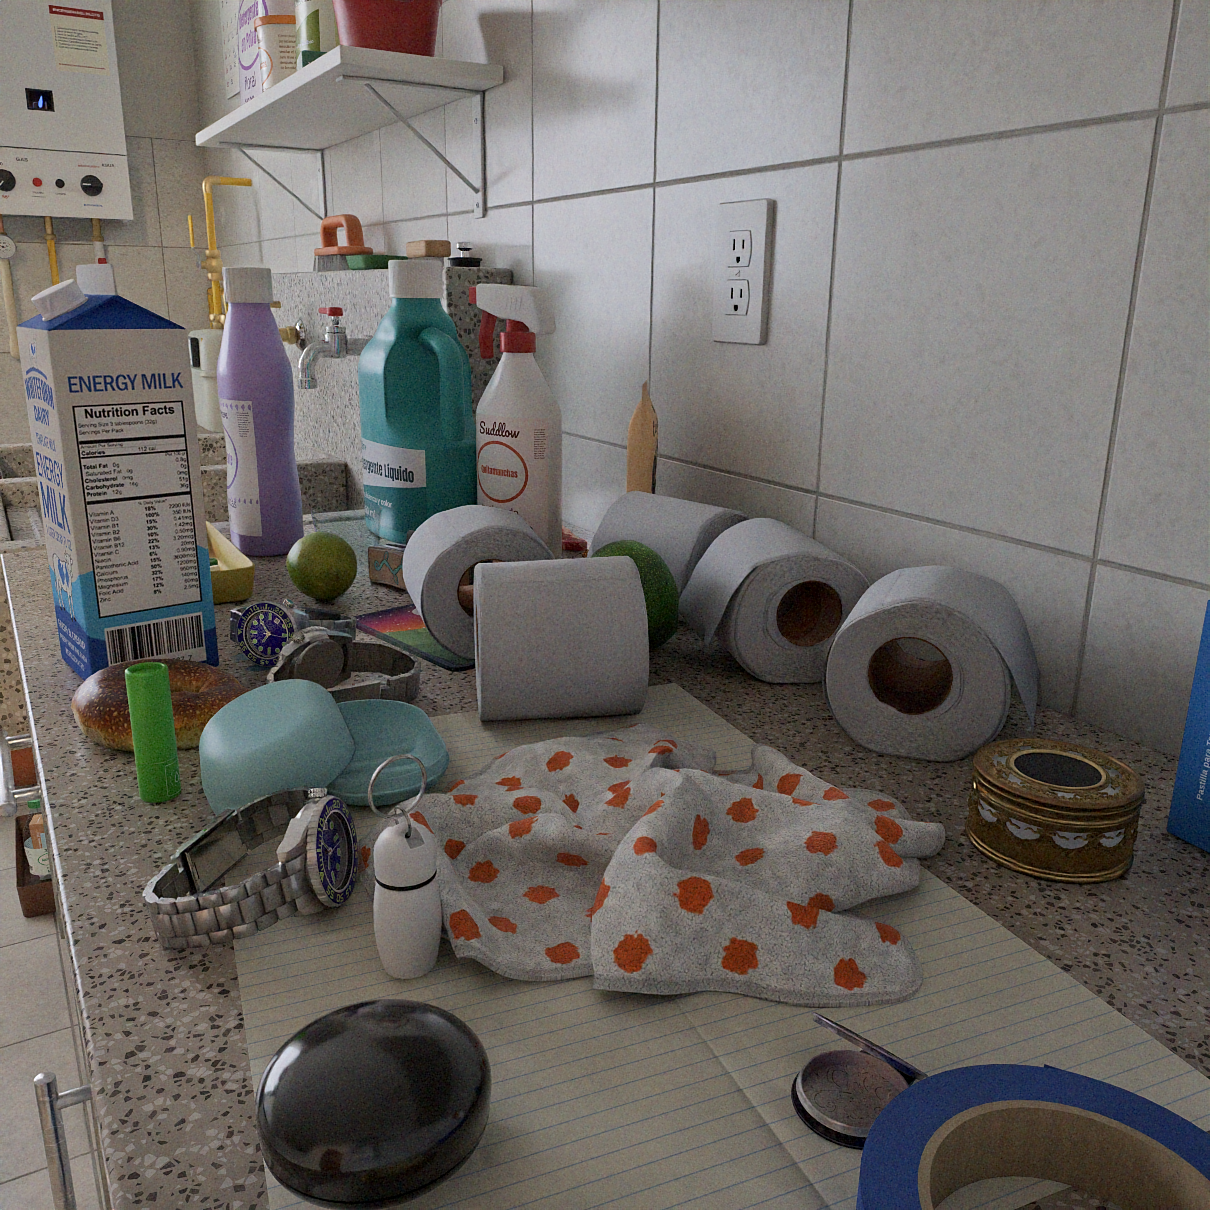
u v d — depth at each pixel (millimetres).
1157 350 589
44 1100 633
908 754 600
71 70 2267
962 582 622
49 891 2002
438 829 484
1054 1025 380
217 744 529
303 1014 380
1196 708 498
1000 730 579
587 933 427
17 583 928
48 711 649
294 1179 290
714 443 954
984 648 568
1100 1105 308
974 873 481
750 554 706
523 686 608
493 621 602
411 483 1050
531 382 985
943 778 576
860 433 795
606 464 1124
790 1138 327
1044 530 668
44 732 618
